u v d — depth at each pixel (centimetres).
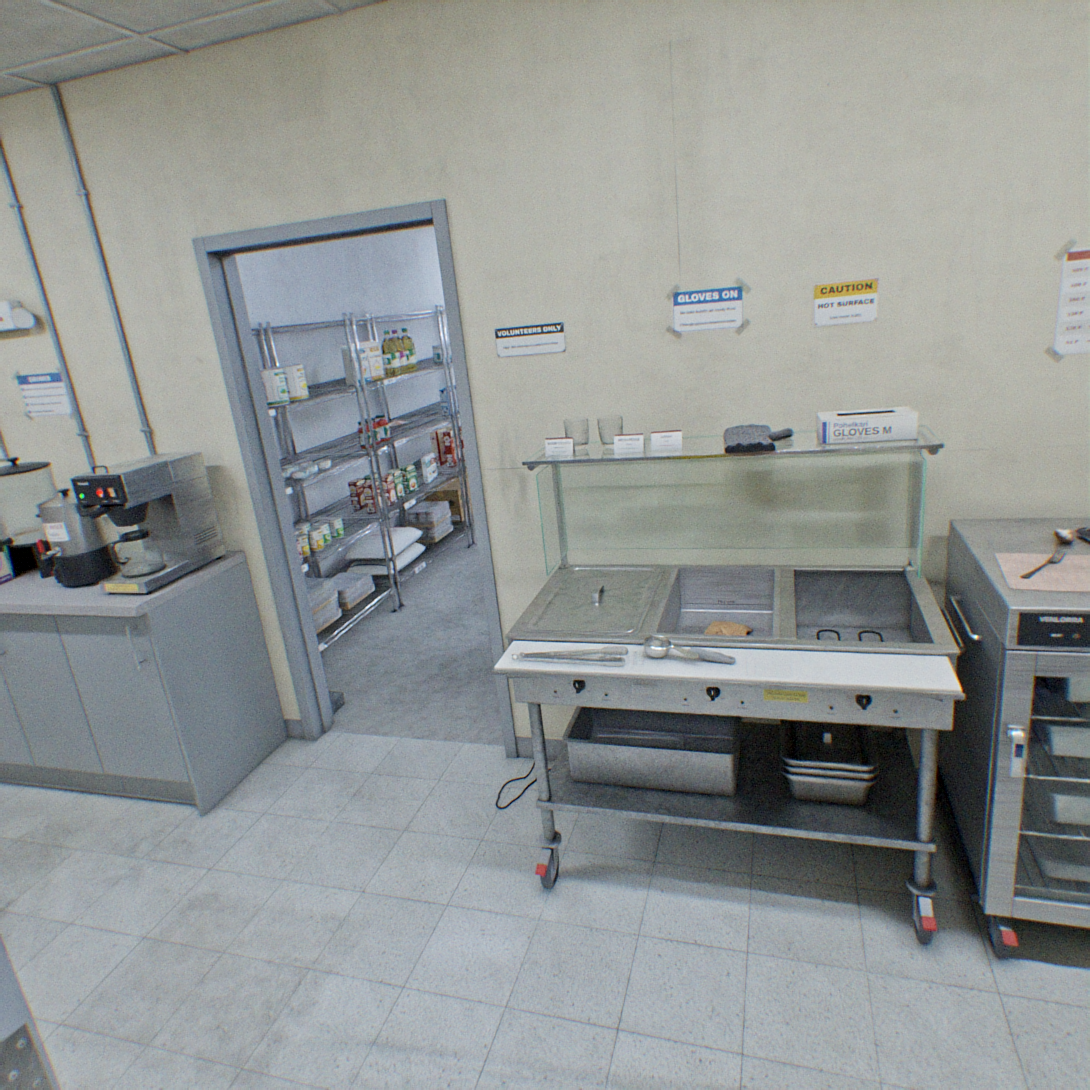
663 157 227.4
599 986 206.5
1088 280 206.7
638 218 234.8
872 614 243.3
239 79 257.9
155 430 315.5
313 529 415.5
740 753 249.9
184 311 293.2
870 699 191.5
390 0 235.9
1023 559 194.9
